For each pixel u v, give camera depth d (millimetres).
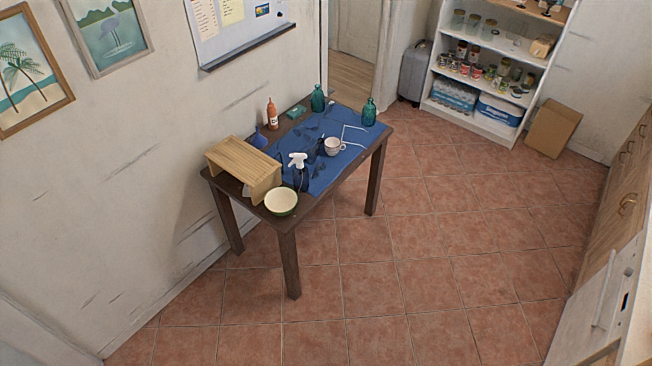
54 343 1513
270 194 1648
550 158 3004
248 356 1930
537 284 2220
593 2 2356
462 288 2210
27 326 1360
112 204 1509
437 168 2907
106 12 1124
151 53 1337
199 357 1918
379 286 2221
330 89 3616
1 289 1240
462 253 2379
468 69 2947
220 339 1989
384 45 2905
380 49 2939
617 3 2260
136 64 1310
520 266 2310
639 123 2527
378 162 2188
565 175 2870
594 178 2851
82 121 1241
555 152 2947
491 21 2628
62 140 1211
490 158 2993
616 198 2229
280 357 1930
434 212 2608
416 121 3307
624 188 2159
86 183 1364
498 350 1950
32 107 1073
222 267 2296
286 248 1719
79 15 1062
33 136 1123
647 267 1284
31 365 1499
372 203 2471
